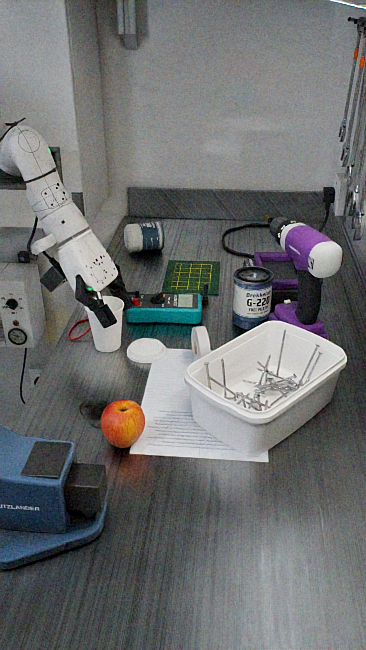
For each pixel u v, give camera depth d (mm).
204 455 880
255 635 638
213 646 628
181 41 1532
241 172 1691
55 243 1042
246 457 876
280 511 787
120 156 1702
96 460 874
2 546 720
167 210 1753
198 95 1596
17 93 1360
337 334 1178
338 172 1606
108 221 1809
